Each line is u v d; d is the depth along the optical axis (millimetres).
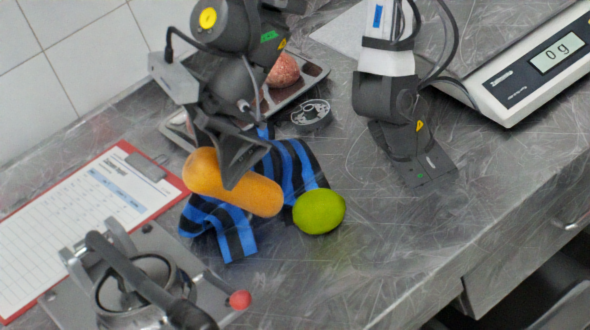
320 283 1458
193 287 1475
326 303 1426
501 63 1652
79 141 1806
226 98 1317
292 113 1756
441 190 1550
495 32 1685
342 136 1706
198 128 1381
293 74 1834
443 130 1658
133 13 1838
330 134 1717
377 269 1454
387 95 1516
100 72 1831
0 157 1764
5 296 1583
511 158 1570
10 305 1565
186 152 1770
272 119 1787
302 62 1877
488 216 1485
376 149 1660
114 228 1534
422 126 1592
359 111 1555
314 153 1688
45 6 1736
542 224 1585
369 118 1727
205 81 1305
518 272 1583
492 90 1621
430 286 1428
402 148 1593
